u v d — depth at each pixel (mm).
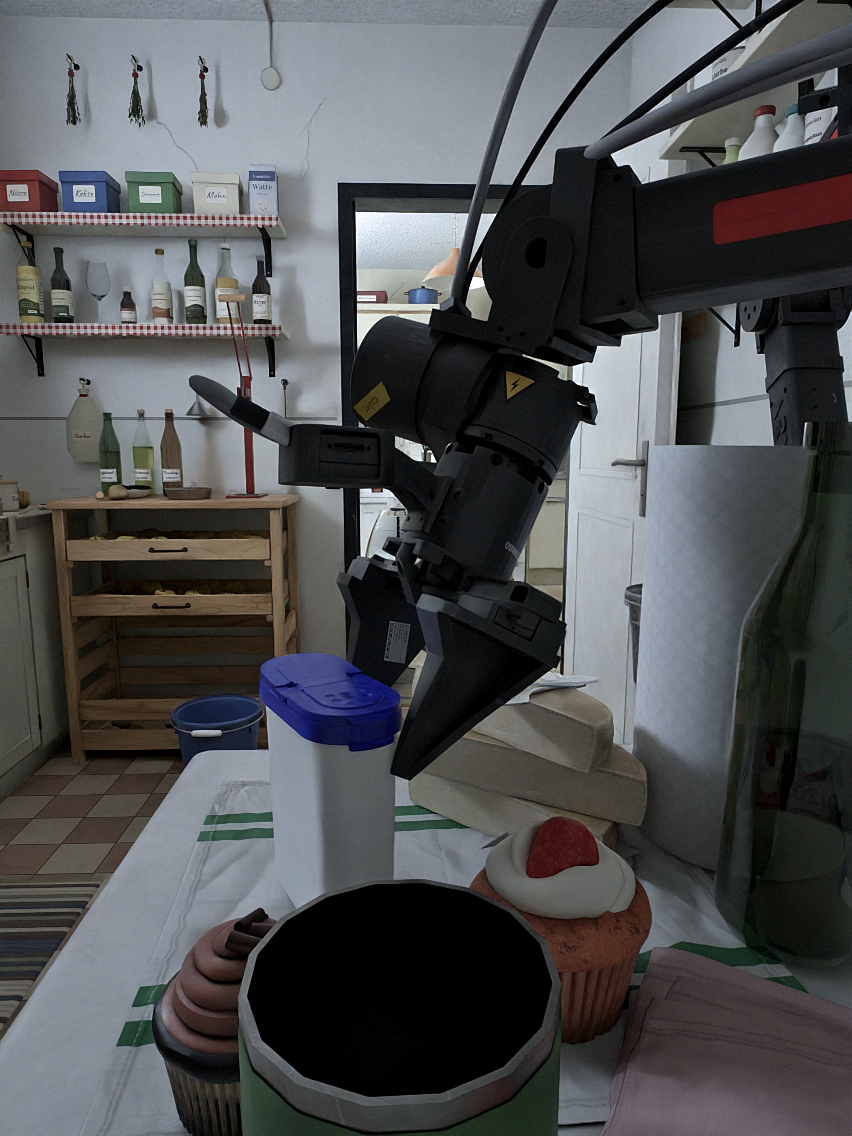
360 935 209
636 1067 260
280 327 2564
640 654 444
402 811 472
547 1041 155
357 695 329
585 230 316
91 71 2595
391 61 2625
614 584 2314
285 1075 145
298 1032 199
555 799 417
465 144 2678
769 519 367
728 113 1578
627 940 275
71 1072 274
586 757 393
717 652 387
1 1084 269
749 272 300
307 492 2857
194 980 247
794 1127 227
